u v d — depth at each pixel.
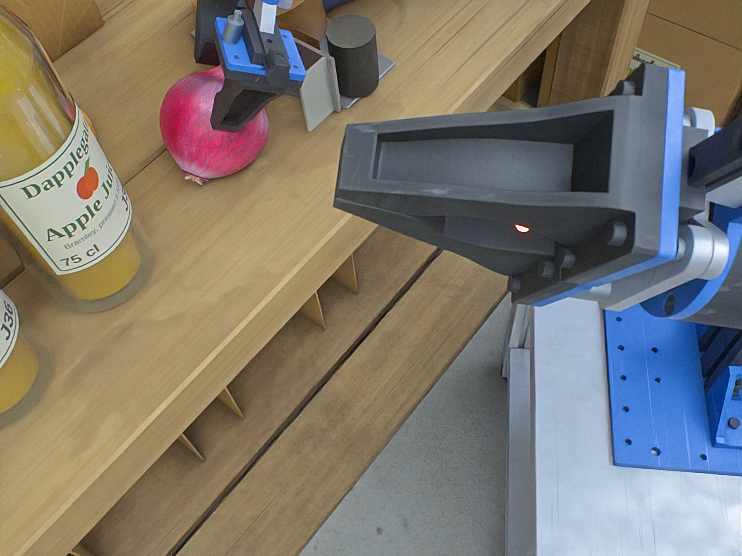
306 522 1.012
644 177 0.165
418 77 0.577
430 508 1.188
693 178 0.168
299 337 1.164
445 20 0.610
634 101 0.168
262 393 1.117
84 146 0.394
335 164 0.535
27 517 0.413
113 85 0.595
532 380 0.800
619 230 0.167
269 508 1.025
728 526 0.696
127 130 0.567
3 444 0.437
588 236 0.188
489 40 0.594
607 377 0.782
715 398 0.726
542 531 0.704
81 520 0.435
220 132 0.483
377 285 1.206
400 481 1.214
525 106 1.434
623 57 0.984
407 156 0.194
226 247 0.502
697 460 0.720
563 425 0.758
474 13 0.612
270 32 0.413
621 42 0.939
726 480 0.718
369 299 1.193
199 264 0.496
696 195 0.169
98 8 0.648
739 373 0.691
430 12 0.617
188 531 1.023
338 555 1.159
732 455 0.721
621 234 0.167
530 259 0.221
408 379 1.114
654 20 1.115
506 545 1.027
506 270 0.240
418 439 1.250
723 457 0.720
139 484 1.055
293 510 1.021
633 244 0.163
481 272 1.206
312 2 0.565
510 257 0.223
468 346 1.336
